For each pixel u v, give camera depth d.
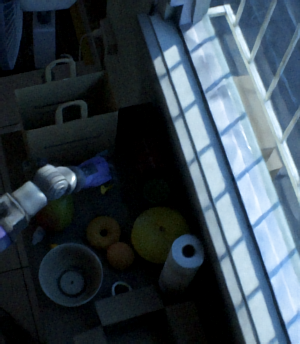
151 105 1.994
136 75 2.185
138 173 1.905
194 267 1.506
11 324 2.248
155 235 1.729
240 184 1.521
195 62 1.637
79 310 1.738
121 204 1.864
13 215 1.513
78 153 1.833
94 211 1.849
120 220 1.846
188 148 1.561
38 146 1.723
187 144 1.565
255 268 1.459
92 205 1.855
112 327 1.665
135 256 1.810
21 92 1.689
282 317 1.411
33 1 1.731
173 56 1.651
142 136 1.899
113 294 1.723
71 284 1.747
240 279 1.446
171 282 1.648
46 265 1.710
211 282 1.829
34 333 2.434
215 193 1.519
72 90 1.755
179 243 1.521
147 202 1.845
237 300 1.431
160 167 1.839
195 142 1.564
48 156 1.795
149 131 1.906
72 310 1.737
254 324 1.410
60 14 2.985
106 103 1.850
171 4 1.584
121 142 1.938
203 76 1.624
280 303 1.421
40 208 1.563
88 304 1.747
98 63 2.907
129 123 1.964
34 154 1.757
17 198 1.533
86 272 1.765
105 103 1.865
